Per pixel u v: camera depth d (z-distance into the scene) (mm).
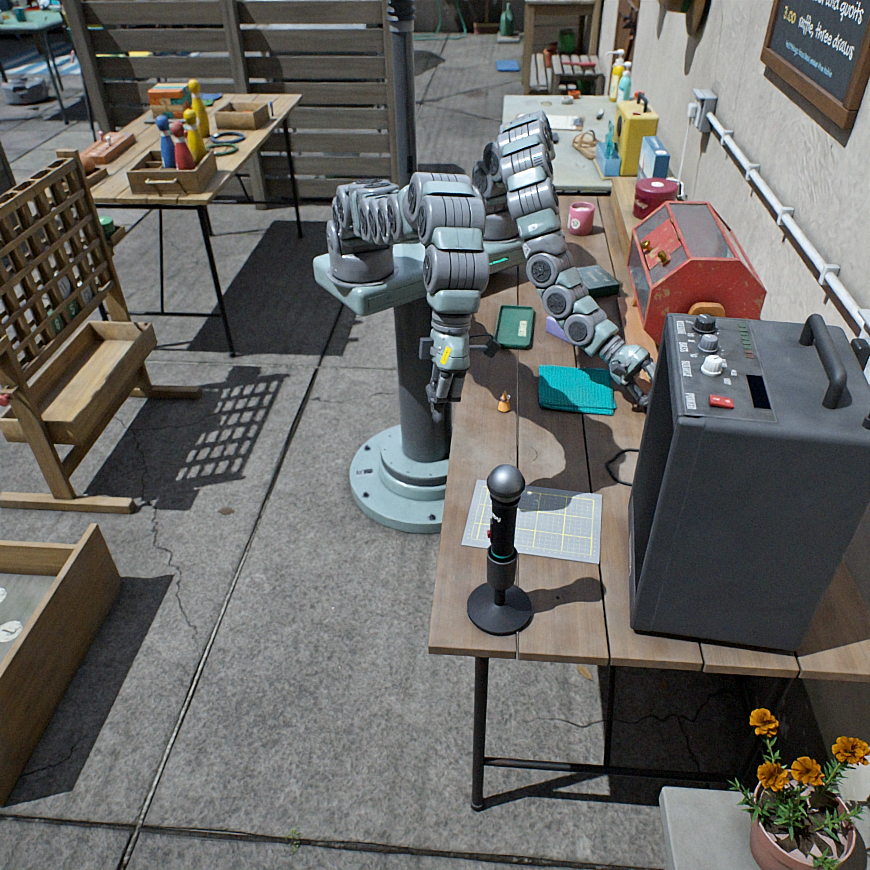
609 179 2746
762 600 1037
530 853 1586
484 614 1160
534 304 1989
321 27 4171
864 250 1373
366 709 1860
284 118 3530
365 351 3216
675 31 3026
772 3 1911
